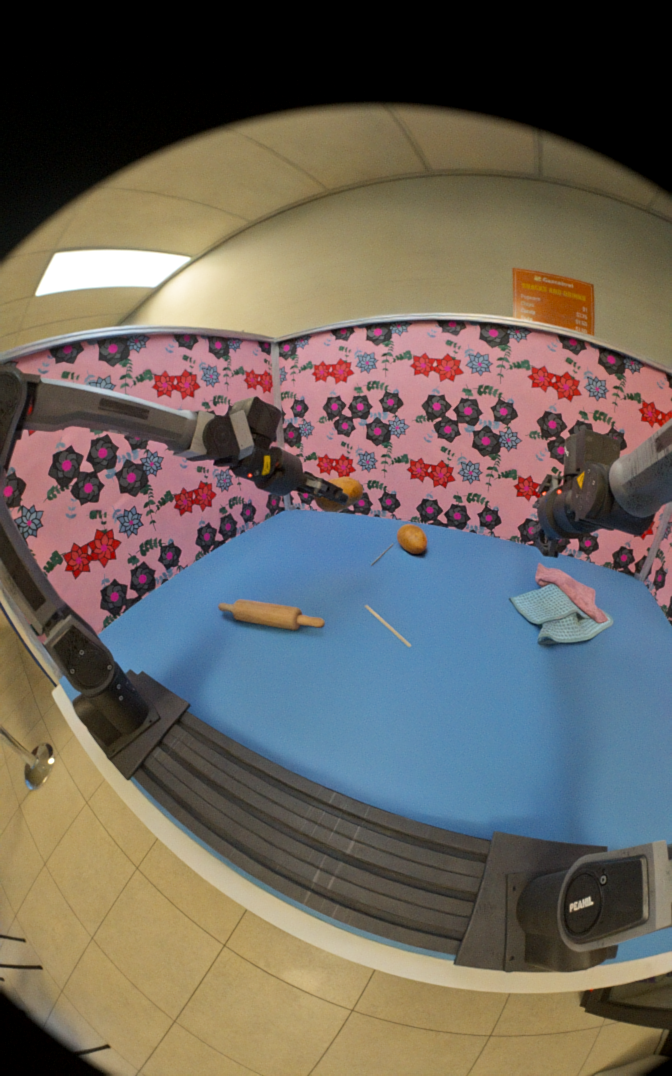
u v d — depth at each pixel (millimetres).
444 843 224
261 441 353
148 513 570
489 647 491
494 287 713
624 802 252
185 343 426
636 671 428
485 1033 231
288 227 594
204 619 551
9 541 112
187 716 326
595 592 646
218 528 817
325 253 751
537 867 188
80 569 432
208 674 437
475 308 835
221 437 285
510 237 445
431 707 398
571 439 249
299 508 1099
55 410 105
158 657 461
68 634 183
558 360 478
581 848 192
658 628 530
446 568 709
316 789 269
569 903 95
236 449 313
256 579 671
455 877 197
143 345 332
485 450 733
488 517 857
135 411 182
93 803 758
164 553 655
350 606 582
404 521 972
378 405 756
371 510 998
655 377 359
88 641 206
